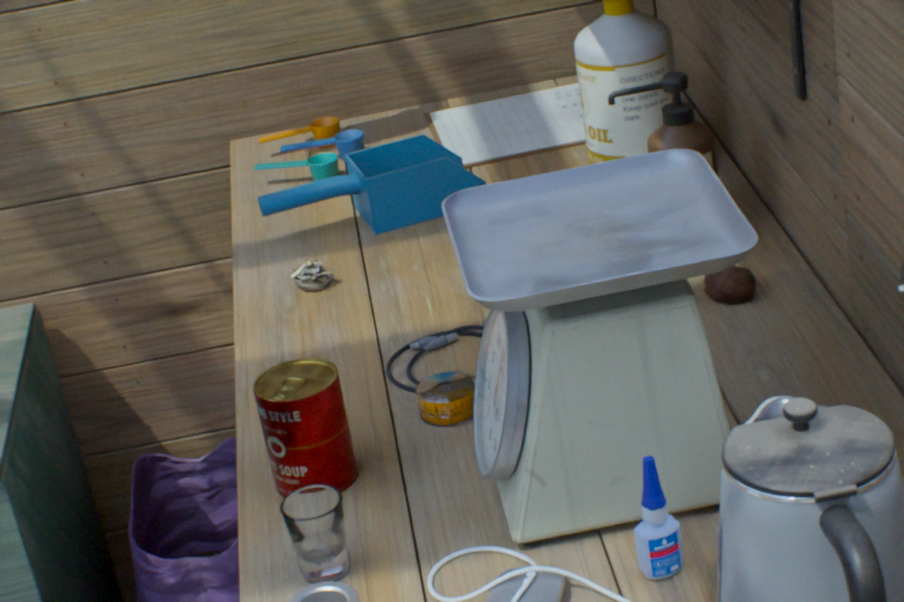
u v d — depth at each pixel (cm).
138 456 283.9
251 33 257.0
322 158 242.7
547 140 241.5
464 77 263.6
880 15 156.5
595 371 151.9
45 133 259.8
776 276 196.8
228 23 256.0
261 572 161.0
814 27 178.6
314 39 258.4
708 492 156.8
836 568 121.9
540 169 234.2
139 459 274.5
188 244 269.6
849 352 179.6
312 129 252.6
